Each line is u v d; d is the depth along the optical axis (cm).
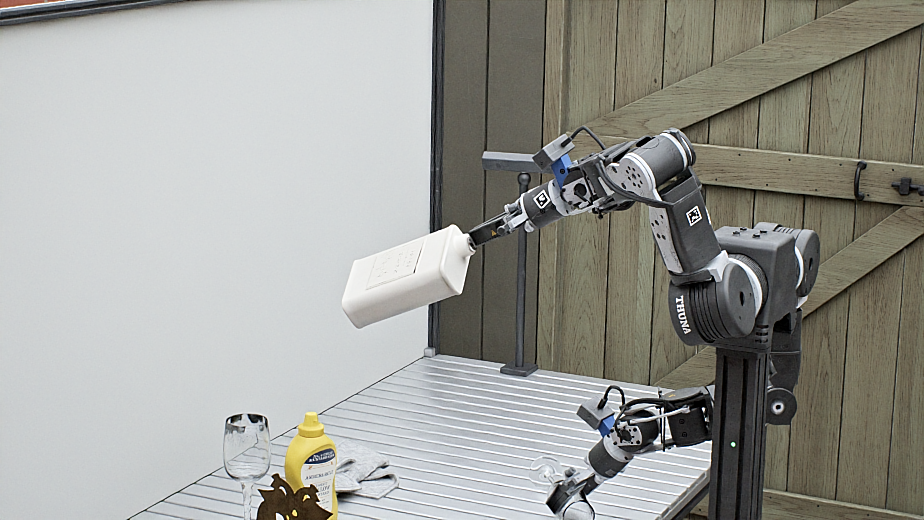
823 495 427.1
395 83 361.4
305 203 334.7
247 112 313.1
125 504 293.4
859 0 398.9
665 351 437.6
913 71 398.6
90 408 281.9
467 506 302.8
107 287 282.2
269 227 324.1
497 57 439.6
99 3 268.9
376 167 358.2
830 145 410.0
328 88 337.5
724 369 265.5
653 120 425.4
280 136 323.9
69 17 266.2
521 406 355.5
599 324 443.9
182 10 292.0
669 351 437.2
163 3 283.6
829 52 404.0
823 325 419.0
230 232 312.6
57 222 269.1
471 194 450.0
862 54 402.8
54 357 272.2
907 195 402.5
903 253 407.6
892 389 414.8
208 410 312.7
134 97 282.9
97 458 285.0
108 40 275.3
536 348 451.2
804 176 412.0
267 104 318.7
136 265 288.6
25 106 259.5
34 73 260.4
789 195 416.5
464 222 452.4
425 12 369.7
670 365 437.8
